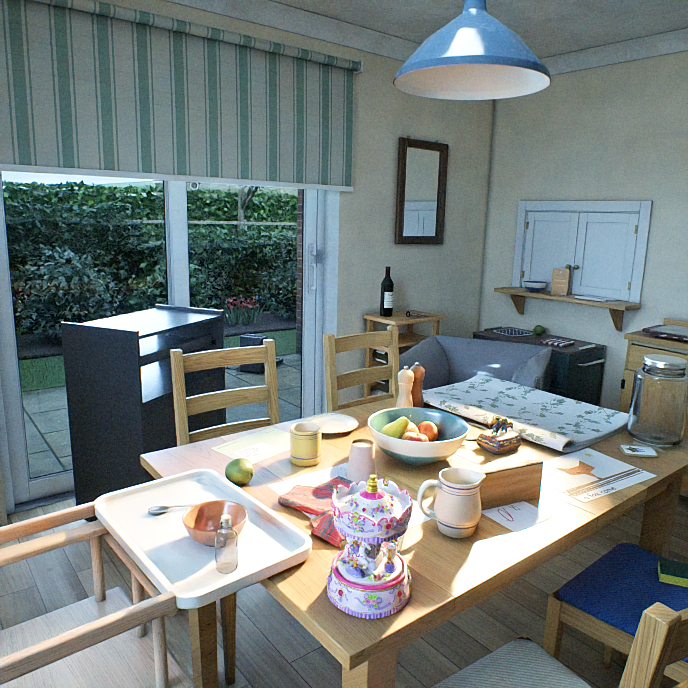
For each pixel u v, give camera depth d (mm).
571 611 1449
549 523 1231
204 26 2588
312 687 1715
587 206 3525
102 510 1168
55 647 795
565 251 3701
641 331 3033
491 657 1246
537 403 2024
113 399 2349
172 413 2512
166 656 961
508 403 2017
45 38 2246
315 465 1491
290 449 1497
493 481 1276
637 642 673
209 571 1009
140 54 2477
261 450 1572
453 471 1212
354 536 907
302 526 1194
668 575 1510
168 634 1915
